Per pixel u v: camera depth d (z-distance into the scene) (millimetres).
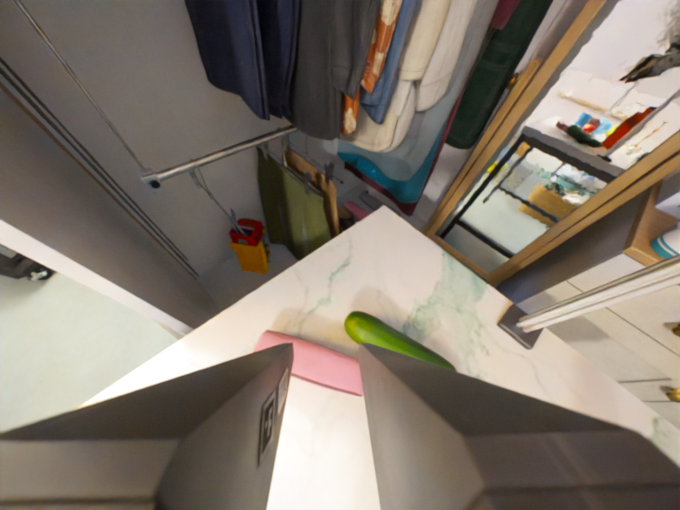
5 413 902
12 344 1034
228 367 61
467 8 420
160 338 1098
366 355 95
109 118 562
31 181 272
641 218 587
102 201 500
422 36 404
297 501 263
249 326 366
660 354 603
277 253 1248
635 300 580
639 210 628
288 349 100
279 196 876
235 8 327
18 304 1130
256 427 55
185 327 451
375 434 75
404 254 469
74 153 561
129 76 538
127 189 687
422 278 441
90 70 493
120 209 609
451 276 449
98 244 326
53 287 1190
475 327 396
